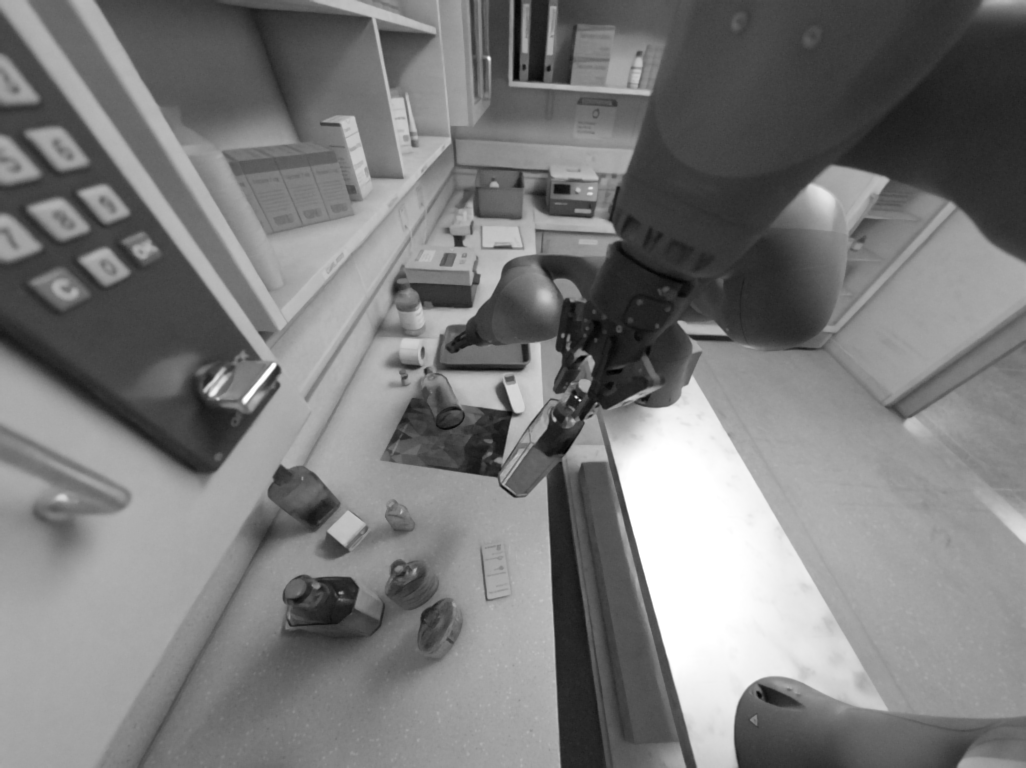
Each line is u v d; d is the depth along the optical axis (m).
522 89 1.925
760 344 0.458
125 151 0.166
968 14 0.129
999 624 1.366
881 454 1.962
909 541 1.596
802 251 0.387
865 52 0.128
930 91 0.183
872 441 2.029
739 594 0.673
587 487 1.443
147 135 0.229
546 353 2.480
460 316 1.202
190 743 0.446
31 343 0.131
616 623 1.097
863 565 1.506
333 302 0.797
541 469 0.406
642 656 1.039
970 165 0.170
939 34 0.129
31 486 0.138
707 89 0.155
